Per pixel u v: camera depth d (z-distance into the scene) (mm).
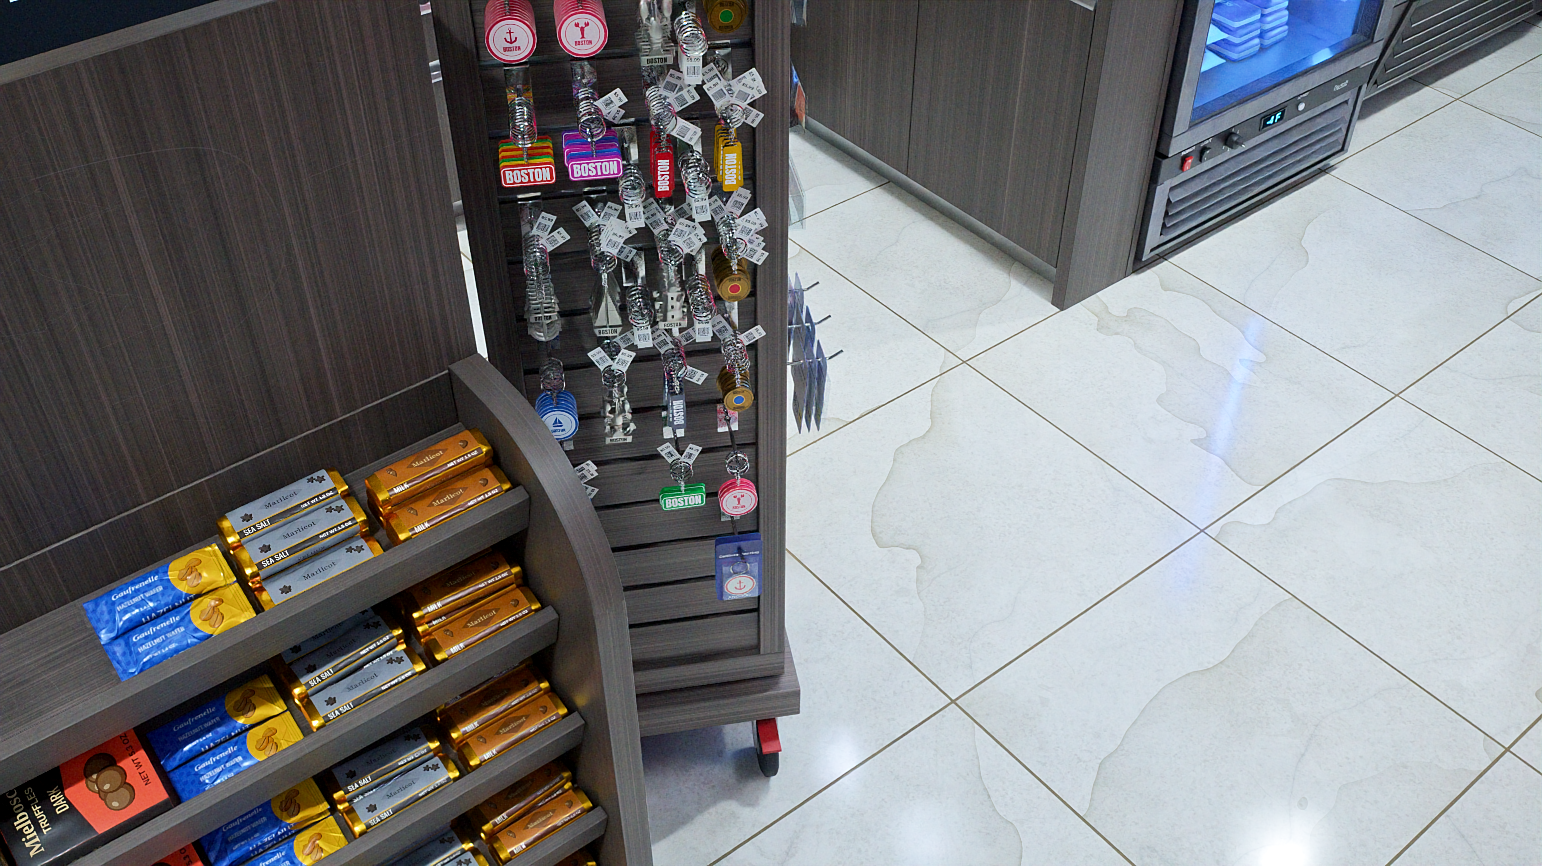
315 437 1304
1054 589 2438
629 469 1746
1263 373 2877
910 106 3152
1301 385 2849
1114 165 2858
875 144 3311
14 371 1090
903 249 3209
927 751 2187
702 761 2174
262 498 1275
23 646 1191
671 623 1946
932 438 2729
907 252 3200
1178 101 2832
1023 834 2076
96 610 1194
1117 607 2406
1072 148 2806
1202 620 2384
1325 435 2735
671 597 1911
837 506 2591
